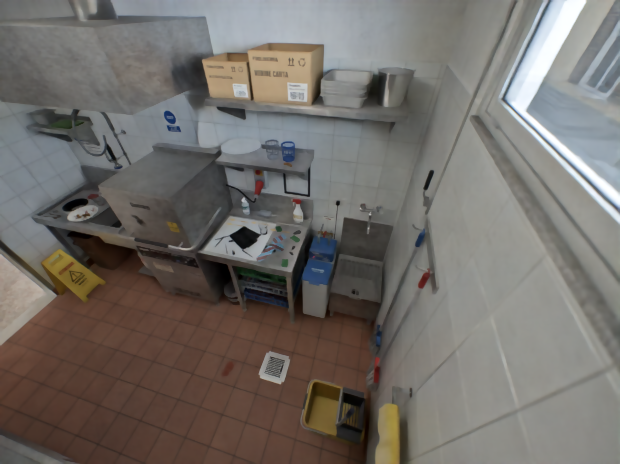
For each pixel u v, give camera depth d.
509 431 0.483
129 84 1.214
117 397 2.147
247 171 2.354
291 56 1.339
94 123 2.448
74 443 1.925
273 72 1.412
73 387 2.203
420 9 1.361
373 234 2.432
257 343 2.481
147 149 2.491
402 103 1.517
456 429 0.673
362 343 2.478
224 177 2.400
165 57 1.385
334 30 1.514
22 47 1.166
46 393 2.170
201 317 2.684
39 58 1.181
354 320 2.656
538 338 0.454
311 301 2.492
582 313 0.379
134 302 2.819
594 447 0.330
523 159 0.615
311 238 2.717
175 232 2.023
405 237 1.802
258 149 1.973
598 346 0.348
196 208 2.076
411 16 1.388
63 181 2.749
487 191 0.734
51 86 1.266
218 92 1.577
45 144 2.541
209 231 2.318
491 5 0.973
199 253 2.153
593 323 0.345
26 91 1.327
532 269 0.501
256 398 2.140
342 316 2.690
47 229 2.682
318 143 1.997
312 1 1.453
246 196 2.384
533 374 0.451
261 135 2.078
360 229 2.432
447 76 1.426
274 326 2.609
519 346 0.497
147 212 1.944
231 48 1.719
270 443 1.923
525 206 0.530
